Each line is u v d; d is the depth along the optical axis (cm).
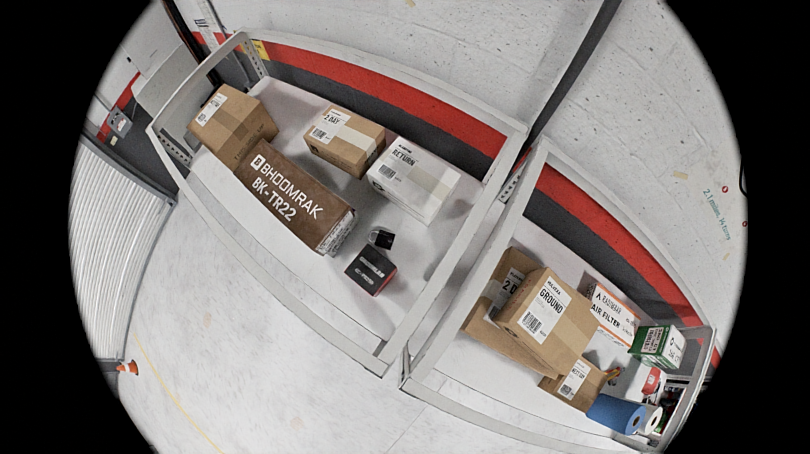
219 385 185.7
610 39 27.1
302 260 80.6
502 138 74.0
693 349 68.1
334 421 185.5
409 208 79.8
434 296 44.6
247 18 75.4
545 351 48.3
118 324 162.7
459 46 53.0
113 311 153.5
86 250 99.6
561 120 53.7
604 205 56.5
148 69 90.3
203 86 157.0
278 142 93.1
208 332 202.3
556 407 69.3
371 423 186.5
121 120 108.9
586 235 84.0
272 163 70.4
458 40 51.4
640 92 30.9
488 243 50.8
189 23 93.9
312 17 64.6
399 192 75.5
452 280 83.4
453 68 60.9
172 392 171.1
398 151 79.3
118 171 130.2
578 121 50.1
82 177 77.5
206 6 70.8
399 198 77.9
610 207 55.2
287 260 80.5
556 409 69.0
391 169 77.5
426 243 82.8
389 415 189.5
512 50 45.6
